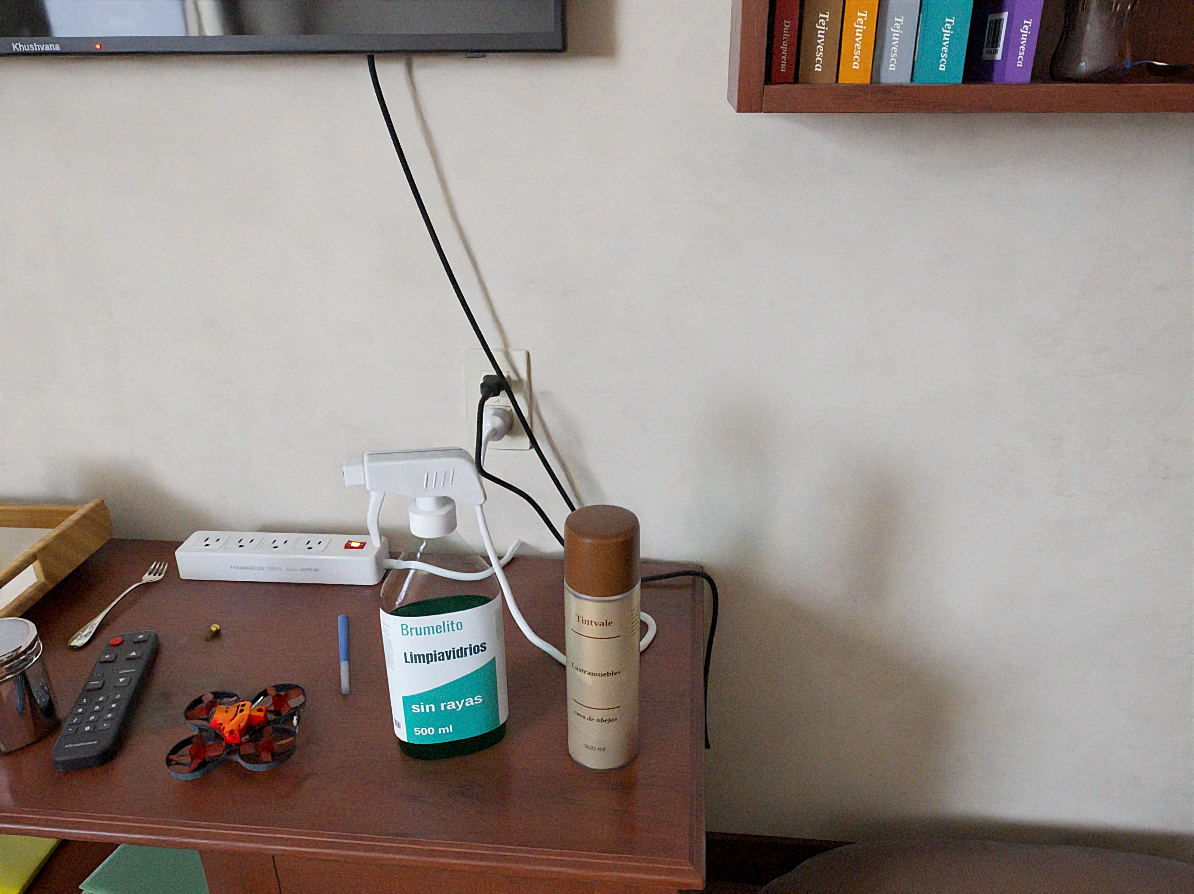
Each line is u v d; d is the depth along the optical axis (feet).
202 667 2.670
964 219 2.713
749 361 2.961
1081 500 3.040
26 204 2.993
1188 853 3.603
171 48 2.555
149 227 2.982
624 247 2.850
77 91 2.825
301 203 2.898
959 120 2.604
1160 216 2.654
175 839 2.103
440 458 2.033
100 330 3.153
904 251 2.769
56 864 2.840
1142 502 3.021
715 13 2.556
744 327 2.916
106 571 3.179
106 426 3.308
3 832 2.148
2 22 2.571
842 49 2.055
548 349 3.014
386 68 2.705
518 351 3.009
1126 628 3.220
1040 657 3.305
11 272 3.098
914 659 3.363
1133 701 3.341
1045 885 3.223
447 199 2.845
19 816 2.156
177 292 3.066
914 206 2.713
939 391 2.937
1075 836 3.626
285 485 3.333
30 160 2.931
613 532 2.021
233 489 3.363
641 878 2.000
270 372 3.152
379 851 2.061
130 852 2.838
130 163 2.901
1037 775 3.522
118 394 3.249
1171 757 3.425
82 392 3.260
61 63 2.796
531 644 2.767
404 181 2.836
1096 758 3.462
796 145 2.676
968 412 2.956
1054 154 2.616
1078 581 3.164
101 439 3.332
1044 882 3.231
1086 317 2.794
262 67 2.740
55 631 2.844
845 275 2.816
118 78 2.797
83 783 2.241
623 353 2.993
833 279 2.825
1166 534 3.059
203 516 3.425
